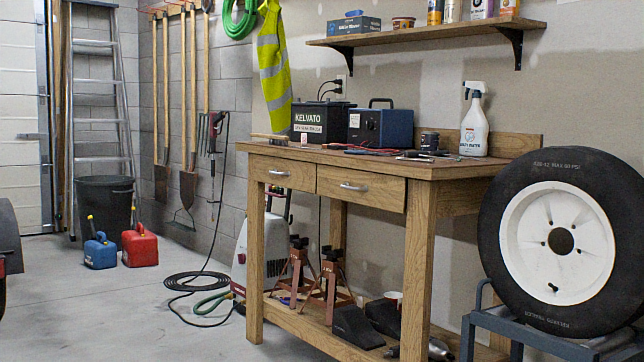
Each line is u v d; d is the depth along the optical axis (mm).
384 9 2538
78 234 4635
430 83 2353
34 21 4352
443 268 2357
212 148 3761
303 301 2593
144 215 5025
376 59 2597
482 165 1786
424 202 1732
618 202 1431
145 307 3032
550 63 1932
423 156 1916
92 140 4767
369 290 2729
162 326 2782
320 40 2588
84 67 4659
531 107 1997
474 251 2228
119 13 4770
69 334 2656
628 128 1744
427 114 2376
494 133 2099
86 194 3994
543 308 1617
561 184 1556
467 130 2084
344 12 2752
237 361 2426
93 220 4023
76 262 3836
